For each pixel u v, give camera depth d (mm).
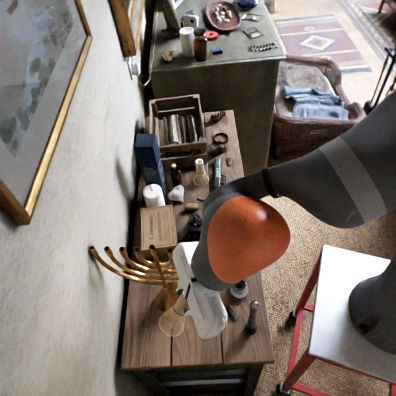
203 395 1568
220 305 619
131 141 1379
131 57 1456
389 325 894
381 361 934
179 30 1725
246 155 2069
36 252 575
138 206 1296
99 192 929
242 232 489
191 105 1769
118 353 989
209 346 950
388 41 3363
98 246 888
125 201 1207
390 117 462
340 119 2273
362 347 961
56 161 678
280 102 2305
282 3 4154
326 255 1152
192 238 1160
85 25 866
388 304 867
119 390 972
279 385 1512
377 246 1965
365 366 930
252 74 1635
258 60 1569
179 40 1750
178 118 1517
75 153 780
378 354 946
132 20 1438
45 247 607
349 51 3314
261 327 969
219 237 518
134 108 1490
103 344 869
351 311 1013
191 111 1564
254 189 585
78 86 831
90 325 791
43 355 573
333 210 468
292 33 3647
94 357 801
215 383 1330
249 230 485
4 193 464
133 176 1367
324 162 472
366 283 1002
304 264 1936
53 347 609
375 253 1938
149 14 2203
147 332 990
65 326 663
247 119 1851
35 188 551
